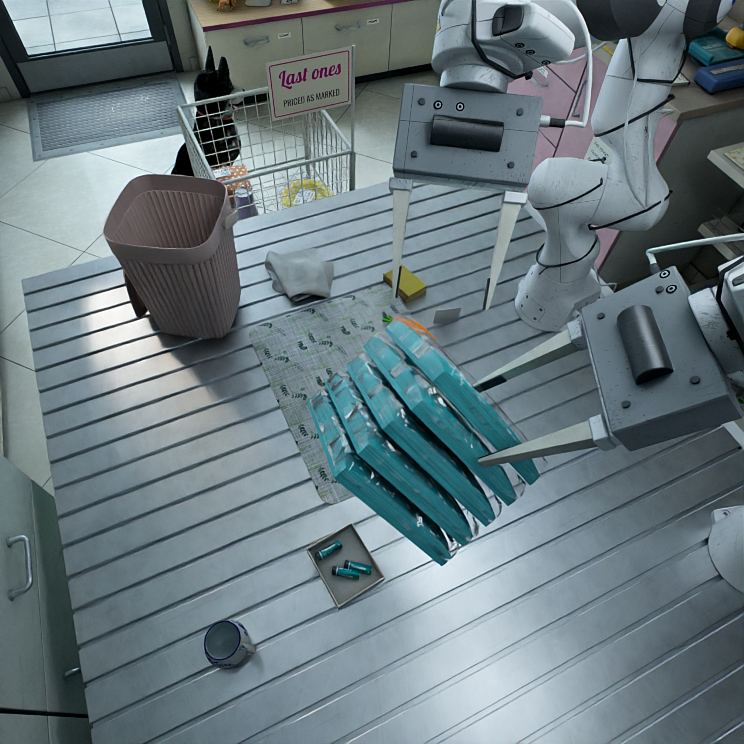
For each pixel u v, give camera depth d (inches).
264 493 40.82
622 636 36.42
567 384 47.15
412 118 20.58
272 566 37.91
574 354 48.97
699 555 39.30
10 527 38.56
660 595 37.68
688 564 38.92
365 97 126.41
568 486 41.93
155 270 40.02
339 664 34.70
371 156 114.08
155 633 35.34
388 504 19.54
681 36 33.58
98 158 110.75
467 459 19.62
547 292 47.45
